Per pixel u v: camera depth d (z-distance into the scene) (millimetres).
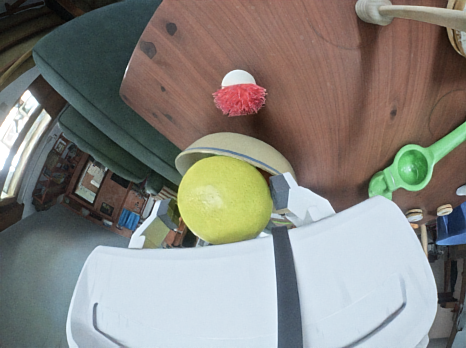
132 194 4258
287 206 90
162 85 160
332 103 110
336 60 68
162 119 245
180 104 194
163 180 578
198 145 170
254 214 79
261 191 83
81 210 2613
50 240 799
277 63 98
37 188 794
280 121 169
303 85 109
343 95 95
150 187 541
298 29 58
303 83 107
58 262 674
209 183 77
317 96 113
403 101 50
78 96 154
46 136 735
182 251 53
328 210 60
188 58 114
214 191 76
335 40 52
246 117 184
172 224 92
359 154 147
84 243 1698
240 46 91
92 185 4584
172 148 400
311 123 149
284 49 82
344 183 224
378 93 66
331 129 141
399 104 56
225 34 81
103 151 355
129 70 132
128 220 3795
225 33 80
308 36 60
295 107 139
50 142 894
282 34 68
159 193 545
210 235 83
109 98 219
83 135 276
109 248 57
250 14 57
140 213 4501
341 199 282
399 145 89
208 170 82
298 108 138
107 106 223
